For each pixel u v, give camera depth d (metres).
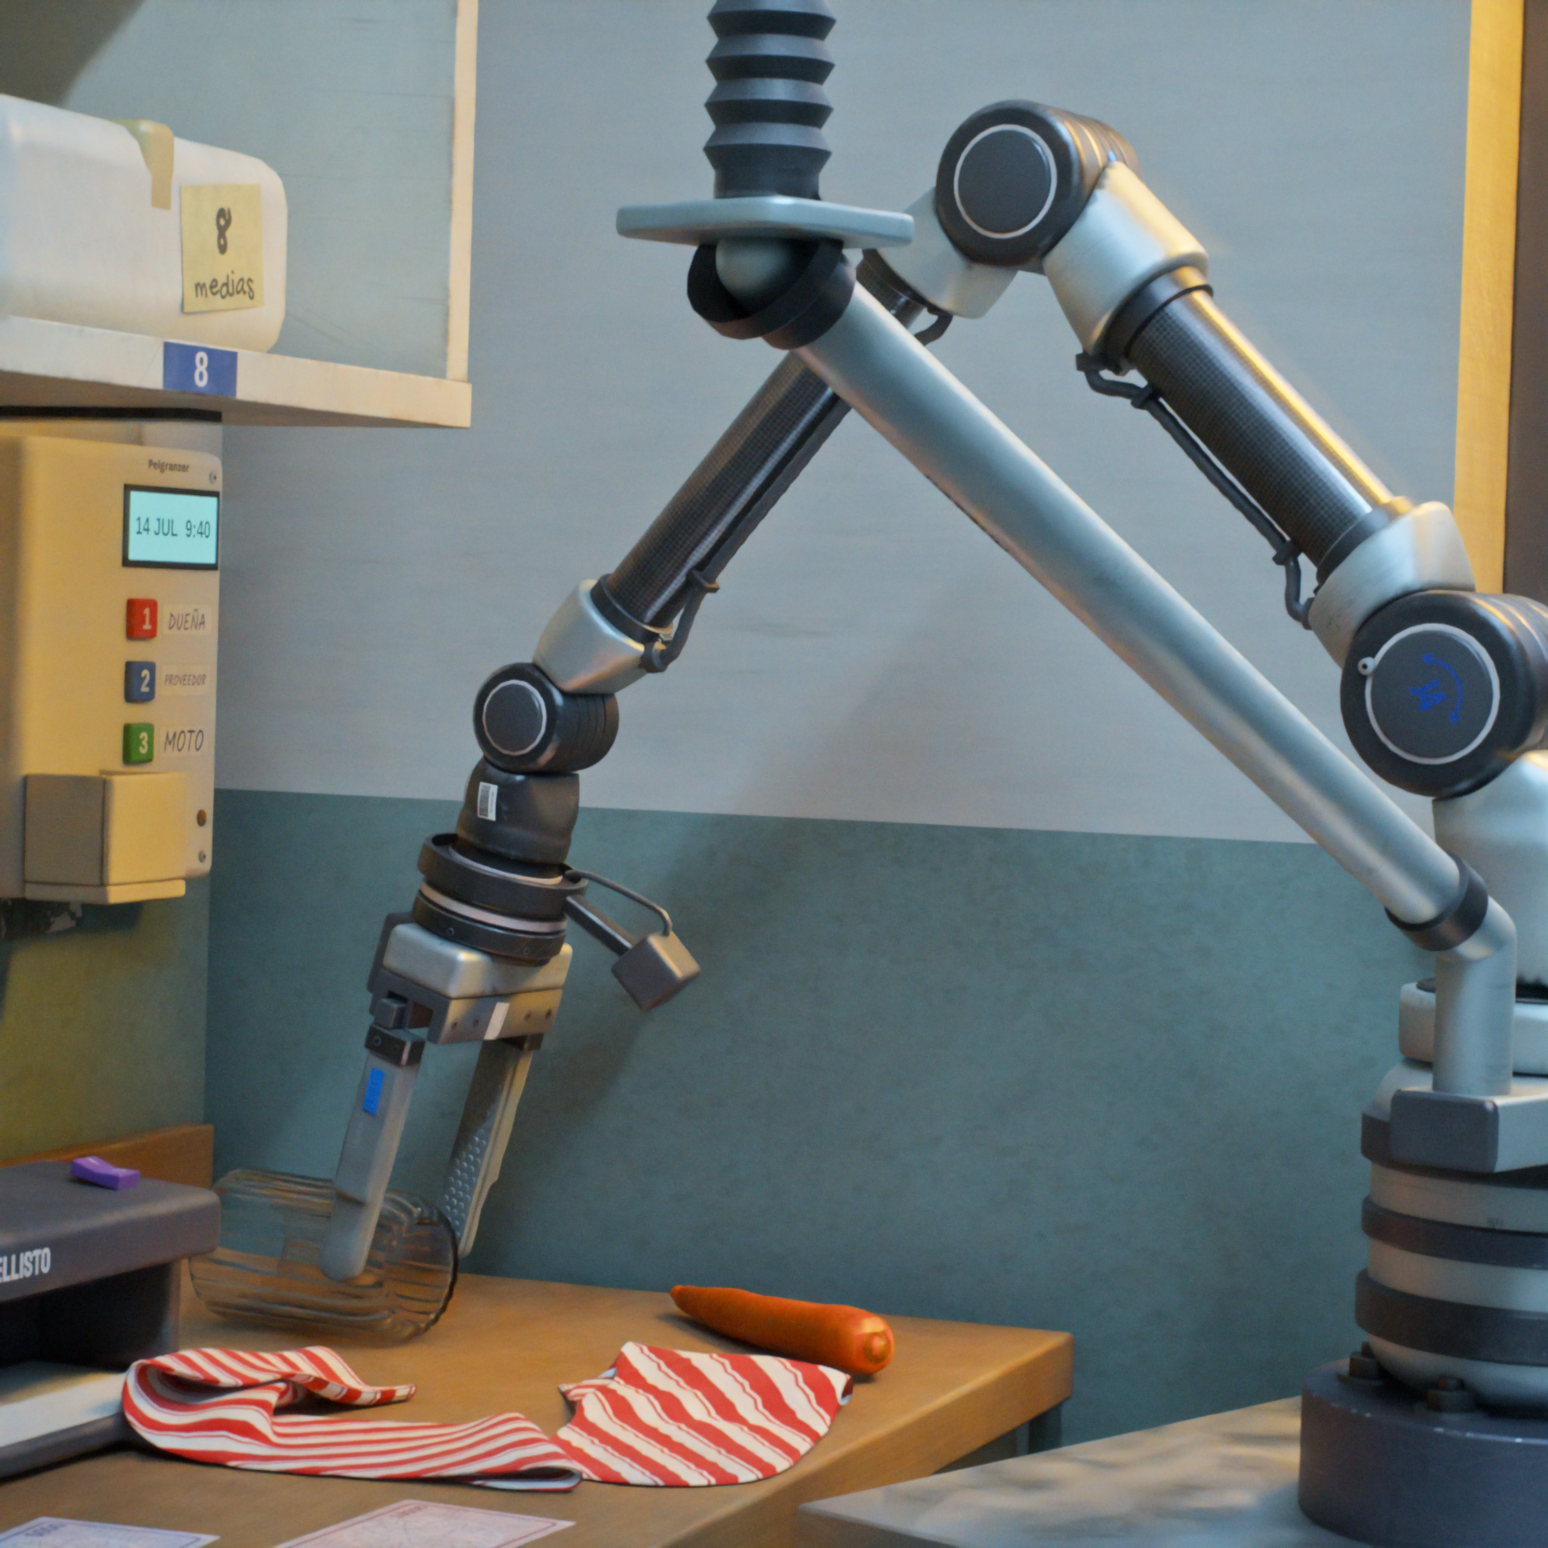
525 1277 1.894
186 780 1.767
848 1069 1.833
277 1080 1.940
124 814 1.719
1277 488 1.475
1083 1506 1.442
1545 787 1.407
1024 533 1.150
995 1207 1.809
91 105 1.627
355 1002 1.924
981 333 1.805
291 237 1.595
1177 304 1.498
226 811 1.948
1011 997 1.804
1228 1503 1.454
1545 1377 1.382
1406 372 1.735
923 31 1.813
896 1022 1.825
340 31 1.586
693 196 1.855
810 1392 1.561
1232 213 1.762
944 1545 1.385
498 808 1.639
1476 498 1.770
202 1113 1.954
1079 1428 1.796
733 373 1.849
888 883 1.825
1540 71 1.818
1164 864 1.778
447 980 1.631
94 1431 1.445
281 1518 1.366
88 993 1.852
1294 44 1.751
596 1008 1.878
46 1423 1.441
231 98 1.604
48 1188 1.507
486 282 1.894
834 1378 1.568
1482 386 1.773
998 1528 1.403
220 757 1.949
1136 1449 1.545
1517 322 1.823
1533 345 1.821
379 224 1.581
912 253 1.540
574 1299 1.818
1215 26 1.764
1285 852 1.758
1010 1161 1.806
